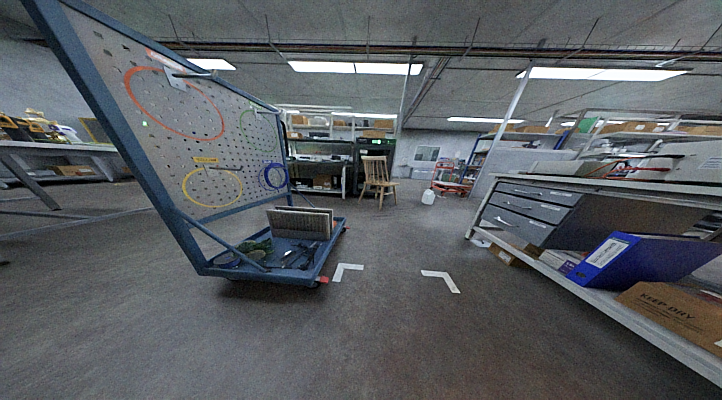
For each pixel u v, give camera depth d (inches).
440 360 17.34
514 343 19.49
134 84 14.70
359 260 34.52
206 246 36.55
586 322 22.85
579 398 14.98
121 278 26.03
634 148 181.32
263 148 32.25
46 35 10.87
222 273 22.64
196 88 19.56
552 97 127.18
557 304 25.74
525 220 30.45
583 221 24.61
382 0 59.79
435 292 26.81
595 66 88.28
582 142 228.97
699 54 66.24
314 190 92.85
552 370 17.01
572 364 17.66
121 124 14.07
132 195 75.31
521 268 34.93
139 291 23.80
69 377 14.48
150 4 66.62
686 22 61.60
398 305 23.90
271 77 120.73
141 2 66.03
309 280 21.91
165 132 17.23
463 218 68.59
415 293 26.35
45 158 90.82
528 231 29.65
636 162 92.37
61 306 20.89
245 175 28.58
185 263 30.46
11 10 73.58
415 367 16.61
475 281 30.01
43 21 10.52
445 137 258.10
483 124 211.42
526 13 61.61
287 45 74.88
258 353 17.05
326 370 15.97
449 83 115.03
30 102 85.20
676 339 15.31
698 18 59.85
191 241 20.84
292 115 100.47
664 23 62.47
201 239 39.47
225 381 14.79
